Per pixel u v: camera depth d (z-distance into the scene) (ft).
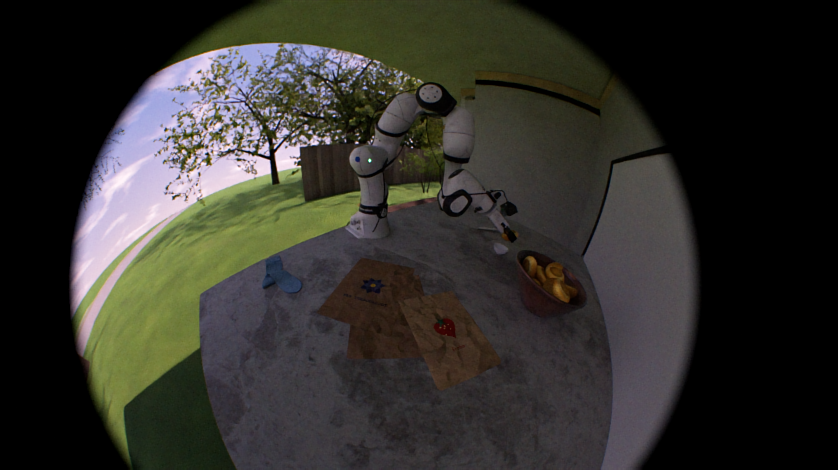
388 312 1.468
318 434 0.741
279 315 1.396
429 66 4.115
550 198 5.078
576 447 0.404
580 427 0.510
